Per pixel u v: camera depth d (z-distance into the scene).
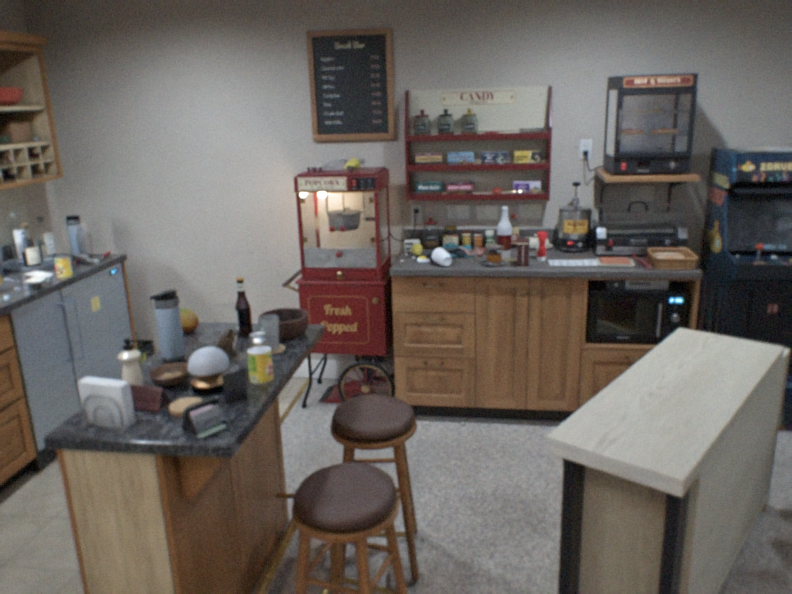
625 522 2.098
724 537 2.336
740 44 3.615
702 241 3.895
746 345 2.675
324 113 4.028
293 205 4.229
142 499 1.907
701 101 3.721
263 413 2.035
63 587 2.624
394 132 3.990
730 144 3.761
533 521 2.940
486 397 3.762
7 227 4.005
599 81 3.769
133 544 1.957
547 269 3.498
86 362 3.804
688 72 3.690
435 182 3.971
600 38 3.707
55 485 3.333
